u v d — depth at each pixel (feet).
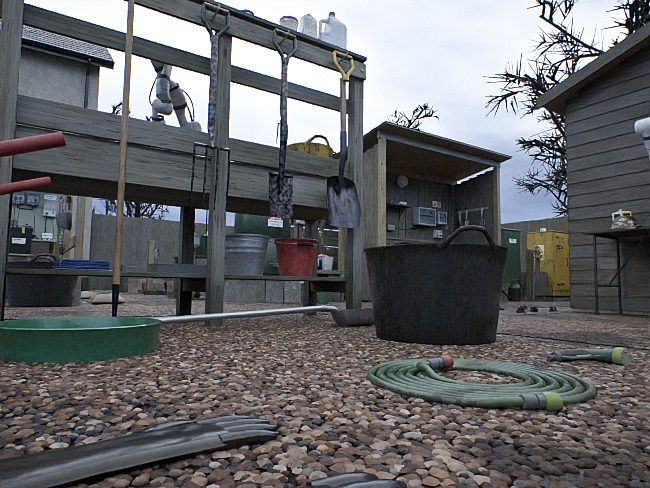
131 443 1.738
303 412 2.428
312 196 8.726
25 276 12.052
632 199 13.542
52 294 12.352
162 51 7.370
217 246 7.448
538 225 33.986
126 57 6.574
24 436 2.000
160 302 16.139
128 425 2.156
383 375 3.269
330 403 2.629
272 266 17.985
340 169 8.592
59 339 3.795
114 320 5.221
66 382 3.061
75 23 6.685
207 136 7.619
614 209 13.949
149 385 2.997
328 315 10.704
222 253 7.488
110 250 34.967
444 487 1.531
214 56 7.303
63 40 34.936
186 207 8.859
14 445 1.878
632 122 13.680
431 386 2.959
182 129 7.391
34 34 33.317
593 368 3.924
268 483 1.541
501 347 5.221
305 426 2.181
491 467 1.719
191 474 1.614
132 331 4.150
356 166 9.169
